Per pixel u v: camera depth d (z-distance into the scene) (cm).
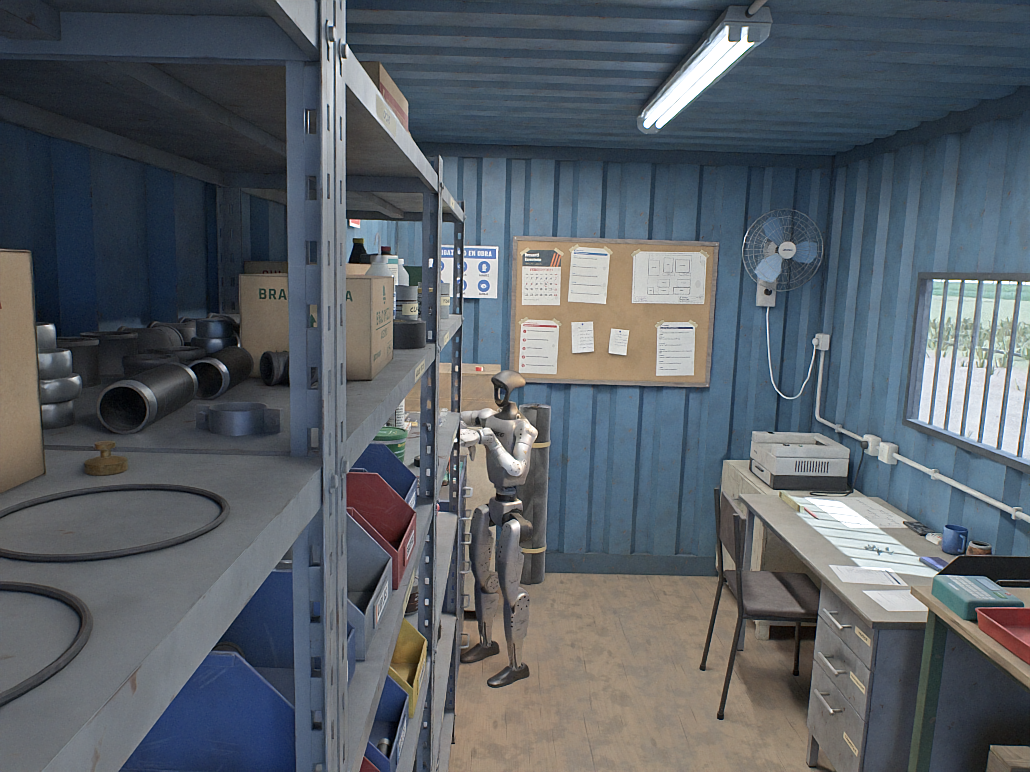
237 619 93.2
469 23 209.1
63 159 105.5
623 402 432.4
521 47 230.4
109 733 27.5
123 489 51.8
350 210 256.6
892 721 231.5
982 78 247.5
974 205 286.8
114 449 64.2
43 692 27.5
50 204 104.6
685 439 438.9
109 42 57.5
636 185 414.4
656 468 439.6
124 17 57.3
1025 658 170.2
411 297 185.3
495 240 418.3
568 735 290.1
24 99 89.6
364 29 219.7
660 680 331.5
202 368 92.8
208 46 57.6
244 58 57.8
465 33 220.3
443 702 220.6
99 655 30.2
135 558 40.2
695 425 438.4
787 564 364.5
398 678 145.7
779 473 369.5
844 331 395.0
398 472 160.5
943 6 184.2
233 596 40.3
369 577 116.5
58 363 69.7
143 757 74.2
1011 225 265.4
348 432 72.3
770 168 414.5
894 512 330.6
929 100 283.9
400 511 137.8
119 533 43.8
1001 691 230.3
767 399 432.8
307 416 62.3
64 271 107.4
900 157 342.1
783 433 400.2
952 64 239.9
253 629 93.3
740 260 420.9
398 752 130.7
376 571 116.4
